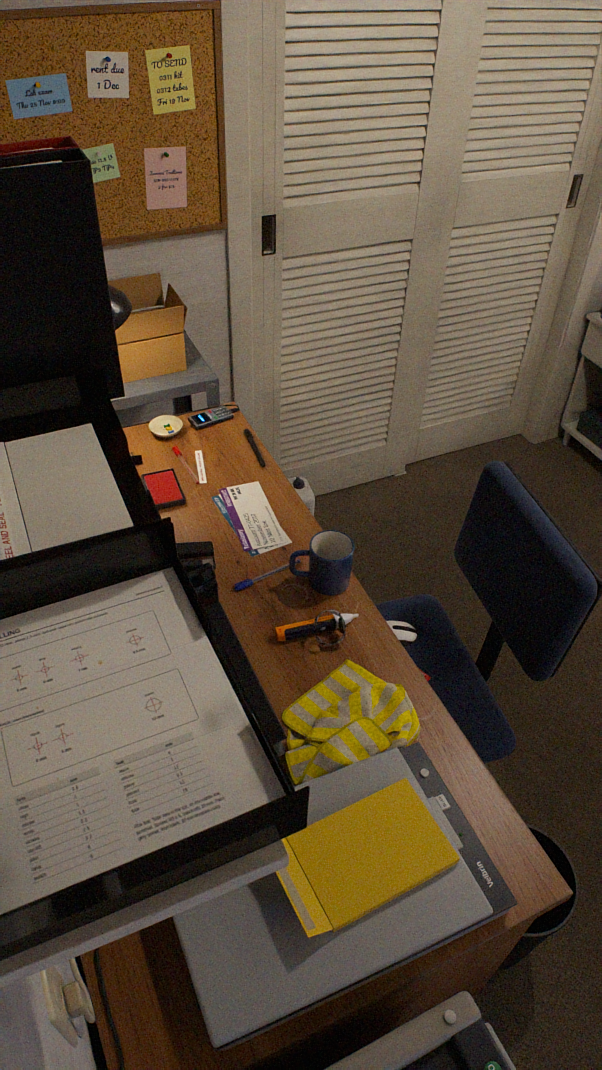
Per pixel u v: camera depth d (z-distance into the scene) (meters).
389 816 0.969
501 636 1.544
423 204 2.086
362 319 2.266
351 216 2.015
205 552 1.354
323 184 1.931
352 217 2.019
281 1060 0.920
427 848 0.938
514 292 2.517
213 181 1.754
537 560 1.322
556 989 1.517
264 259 1.989
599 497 2.747
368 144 1.911
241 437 1.702
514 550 1.392
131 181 1.673
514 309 2.564
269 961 0.847
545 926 1.494
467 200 2.186
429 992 1.049
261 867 0.511
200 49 1.552
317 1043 0.944
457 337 2.536
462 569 1.586
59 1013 0.666
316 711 1.161
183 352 1.766
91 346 0.885
